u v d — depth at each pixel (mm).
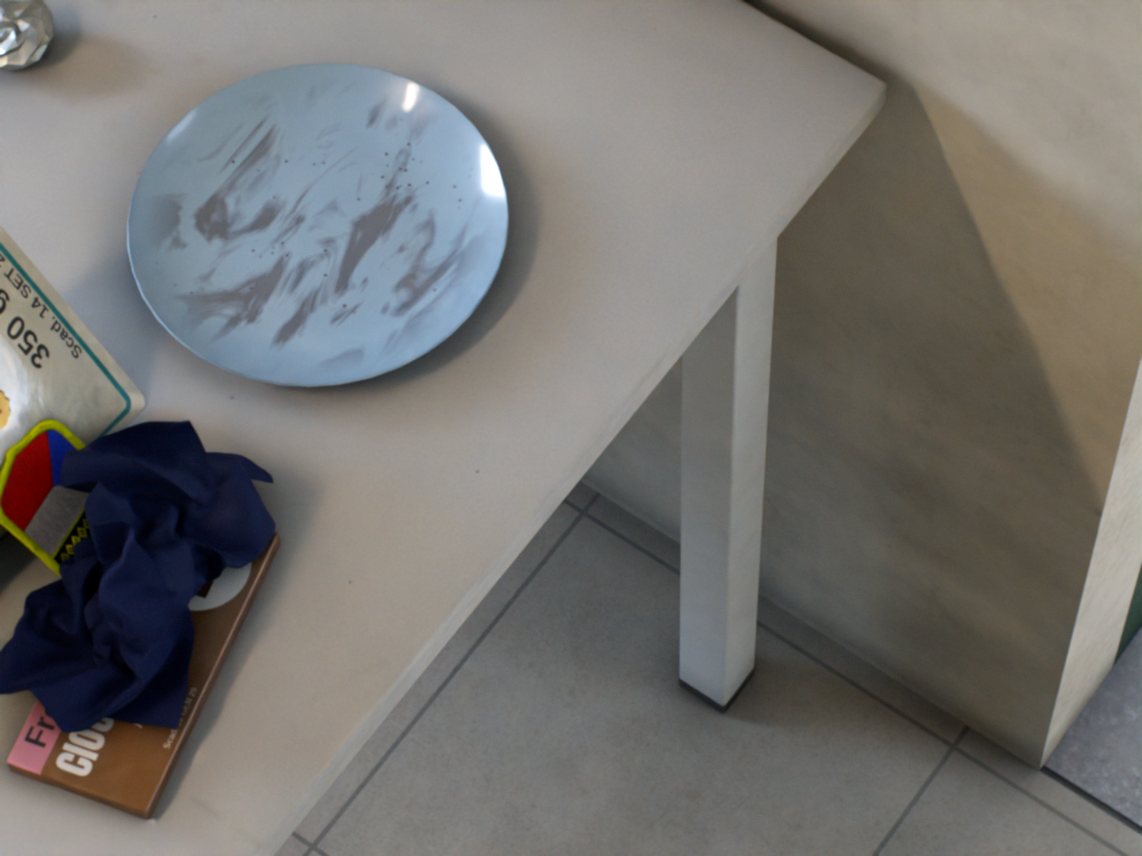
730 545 2190
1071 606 2167
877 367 2085
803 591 2416
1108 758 2399
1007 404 2017
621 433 2406
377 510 1678
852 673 2437
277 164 1774
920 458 2142
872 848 2371
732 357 1976
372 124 1781
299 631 1646
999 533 2152
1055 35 1694
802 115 1786
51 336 1665
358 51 1815
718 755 2409
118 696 1598
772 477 2303
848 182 1935
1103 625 2290
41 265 1754
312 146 1779
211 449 1697
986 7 1714
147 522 1634
